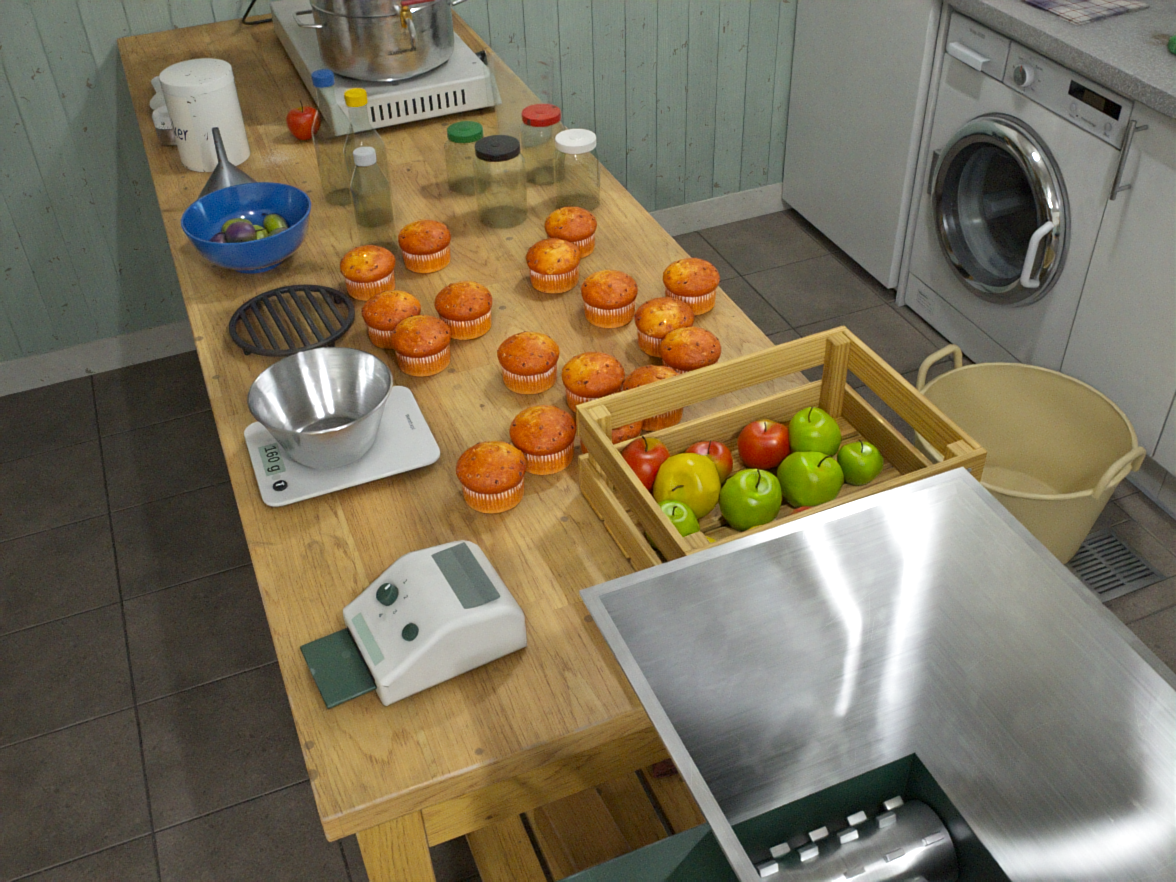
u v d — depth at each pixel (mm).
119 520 2658
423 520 1368
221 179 1944
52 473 2794
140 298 3045
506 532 1348
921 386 2499
